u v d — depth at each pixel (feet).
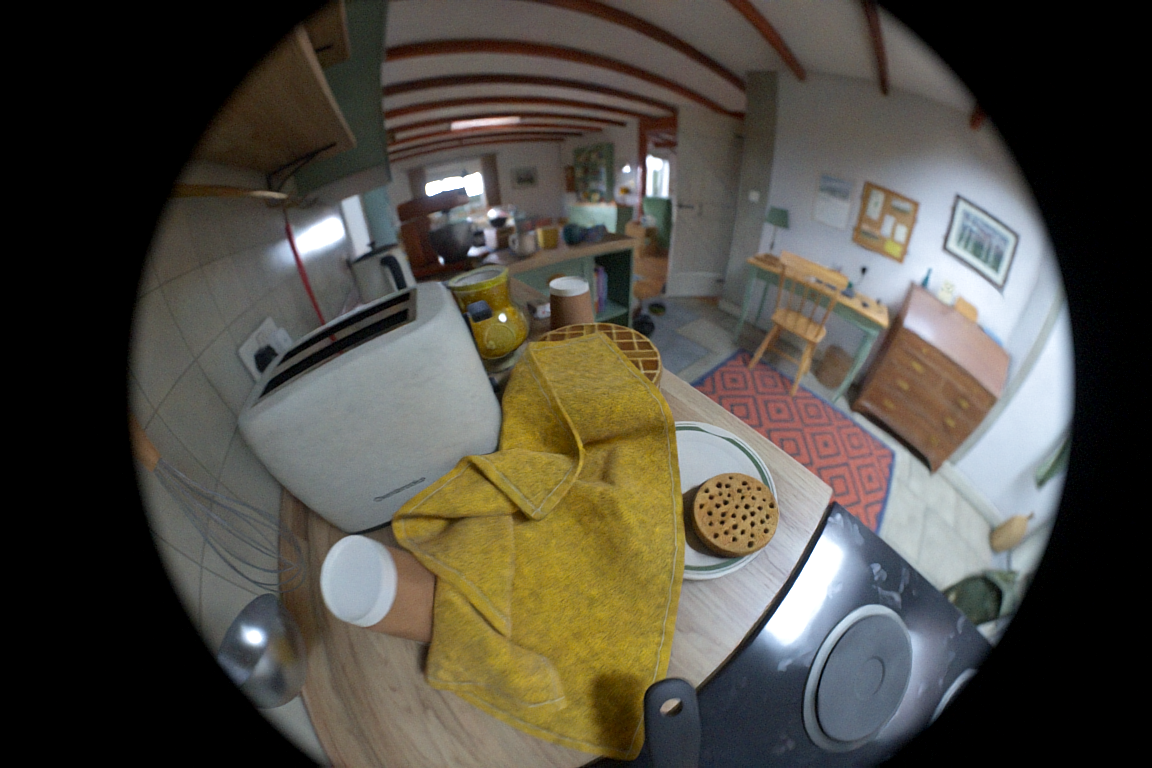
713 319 8.062
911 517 2.636
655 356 1.088
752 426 4.765
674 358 6.477
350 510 0.587
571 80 5.252
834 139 3.131
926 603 0.309
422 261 3.000
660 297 9.314
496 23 1.822
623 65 4.159
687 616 0.565
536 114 8.399
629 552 0.676
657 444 0.934
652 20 2.046
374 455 0.571
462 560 0.533
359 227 4.742
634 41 2.940
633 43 3.035
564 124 10.978
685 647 0.494
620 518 0.747
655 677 0.428
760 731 0.242
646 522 0.749
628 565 0.657
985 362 1.713
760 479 0.844
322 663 0.248
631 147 11.841
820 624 0.455
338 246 2.323
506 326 1.176
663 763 0.178
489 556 0.580
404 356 0.527
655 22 2.105
